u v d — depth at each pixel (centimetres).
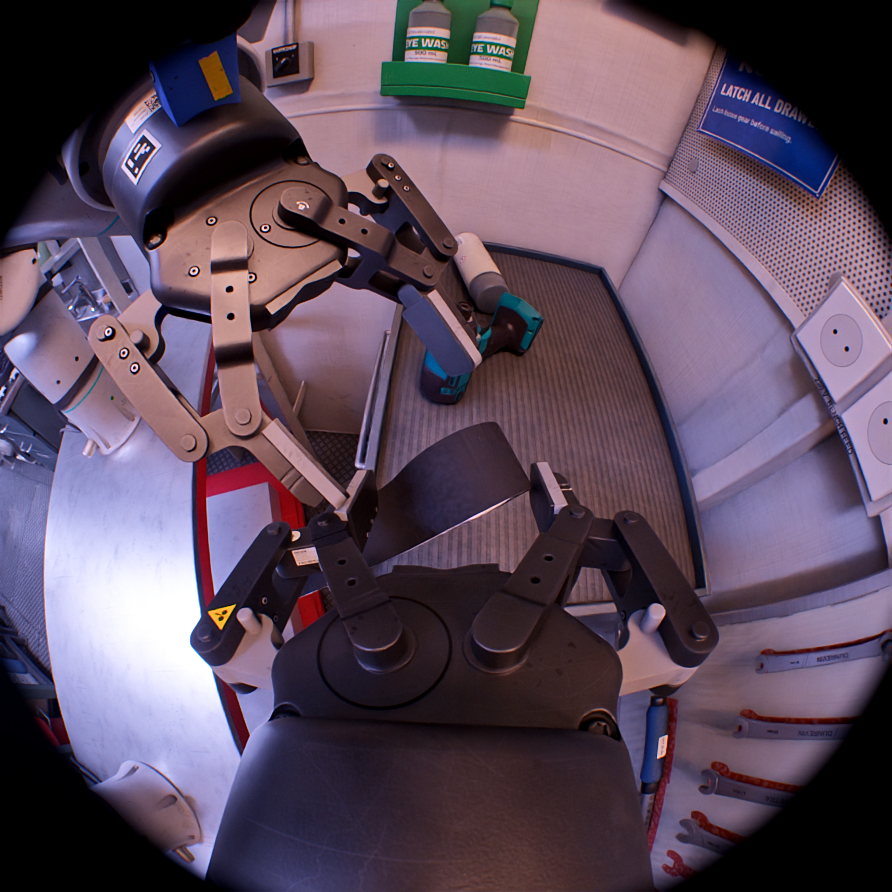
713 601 36.8
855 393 12.6
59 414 29.7
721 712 20.8
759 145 15.6
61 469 34.5
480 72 26.3
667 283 52.0
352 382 111.5
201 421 8.3
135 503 35.5
